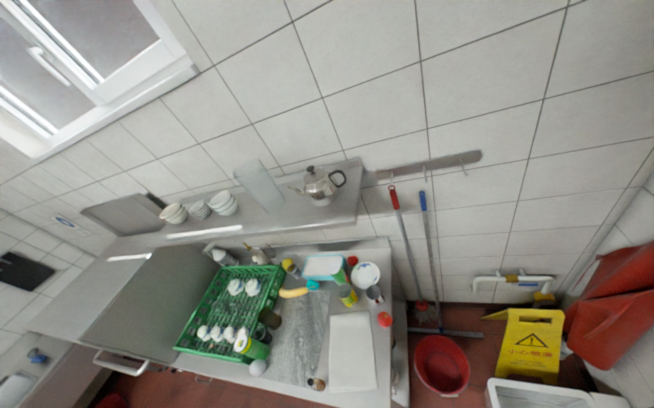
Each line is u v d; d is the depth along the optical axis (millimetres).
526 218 907
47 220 1845
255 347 982
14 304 1835
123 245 1412
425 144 753
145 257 1183
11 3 764
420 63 590
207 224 996
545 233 948
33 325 1124
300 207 813
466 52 555
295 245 1378
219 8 581
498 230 986
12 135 1185
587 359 998
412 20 530
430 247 1057
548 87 577
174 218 1047
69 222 1780
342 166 869
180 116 850
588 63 529
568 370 1224
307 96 707
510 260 1124
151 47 762
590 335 890
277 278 1278
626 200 769
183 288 1319
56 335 982
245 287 1341
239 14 583
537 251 1039
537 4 475
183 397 1940
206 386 1932
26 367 1696
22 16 783
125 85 886
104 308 996
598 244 939
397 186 908
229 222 933
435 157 781
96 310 1002
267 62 655
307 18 563
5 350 1771
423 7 510
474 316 1558
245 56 654
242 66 676
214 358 1122
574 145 669
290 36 598
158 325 1178
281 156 903
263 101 745
